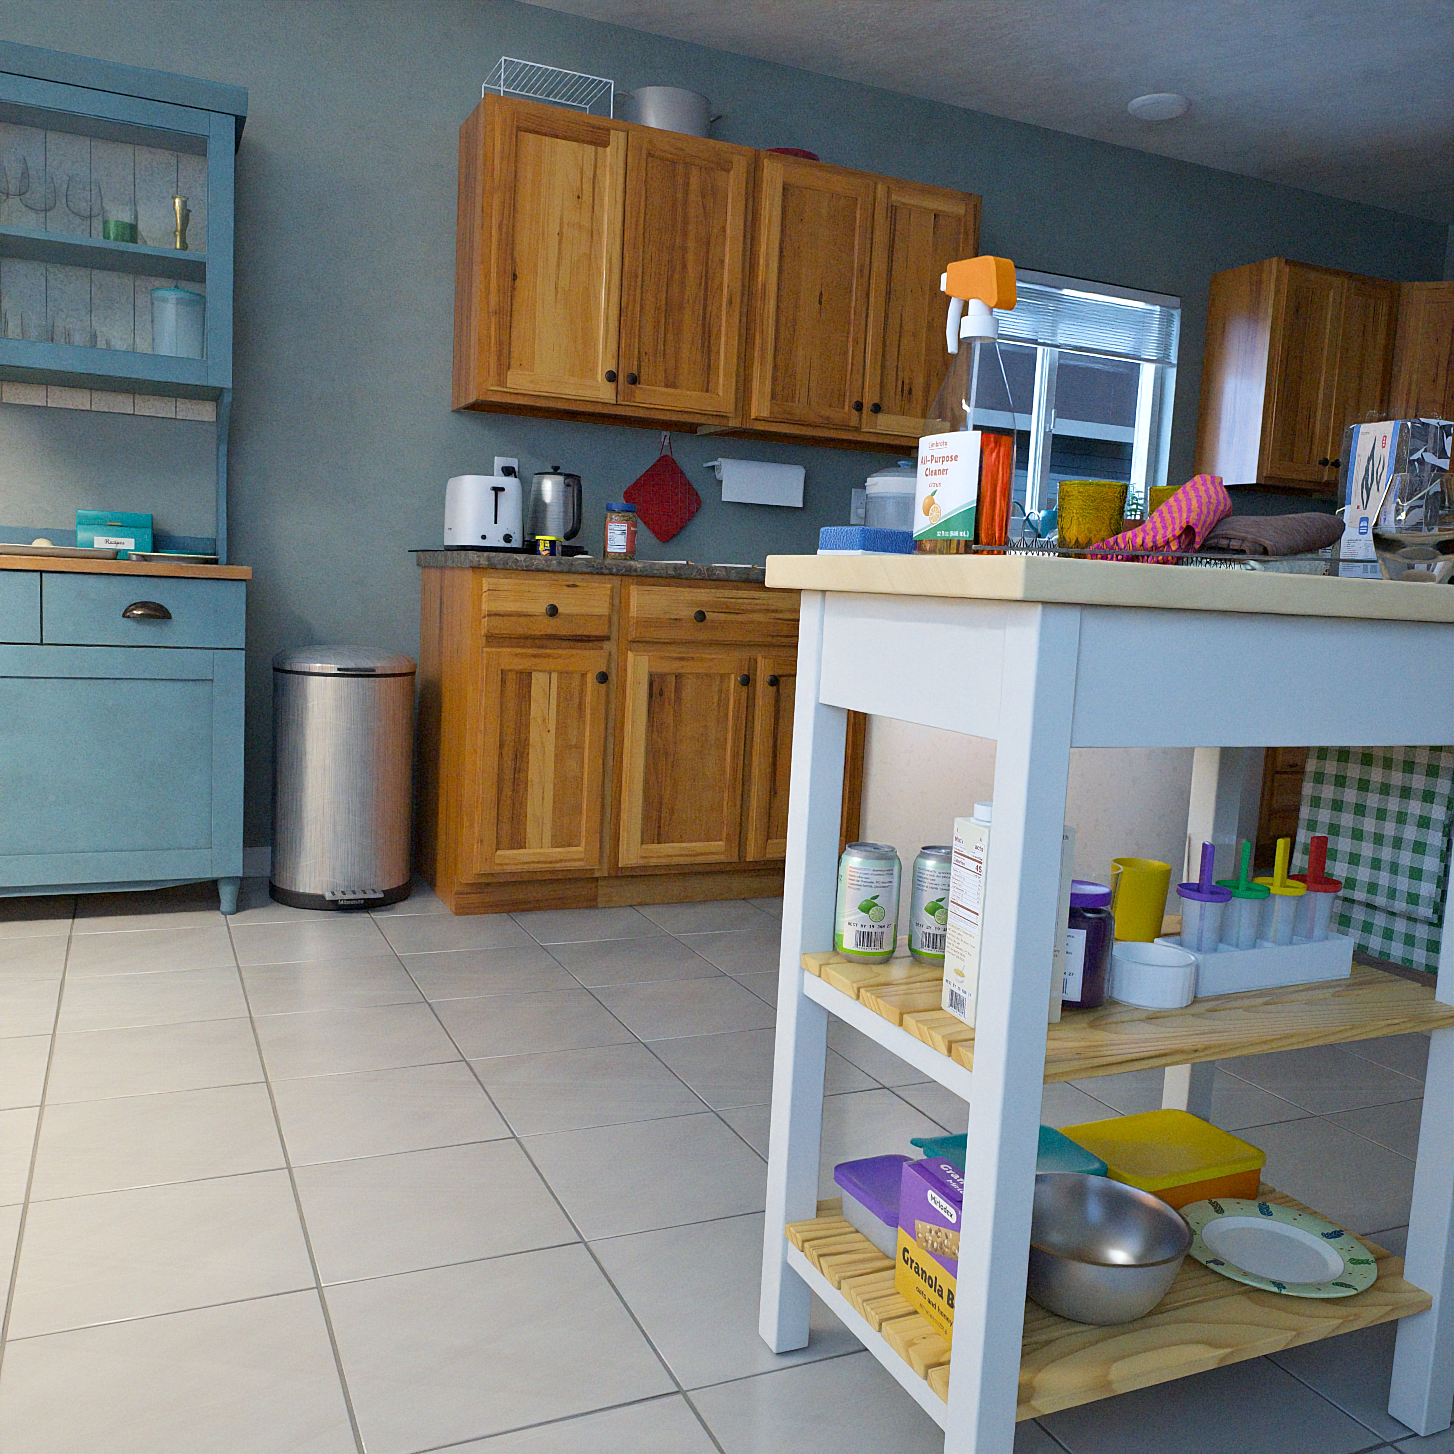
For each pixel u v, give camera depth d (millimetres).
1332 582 1134
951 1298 1220
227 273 3050
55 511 3254
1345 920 1572
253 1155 1889
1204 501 1297
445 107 3522
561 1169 1894
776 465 3941
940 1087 2285
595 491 3827
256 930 3038
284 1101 2083
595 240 3414
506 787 3179
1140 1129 1606
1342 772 1543
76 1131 1937
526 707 3175
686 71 3787
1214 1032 1214
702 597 3325
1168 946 1338
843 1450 1307
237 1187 1790
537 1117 2073
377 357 3528
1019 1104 1085
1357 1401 1433
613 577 3241
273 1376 1379
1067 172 4372
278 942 2952
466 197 3464
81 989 2566
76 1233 1647
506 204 3301
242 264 3362
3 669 2864
